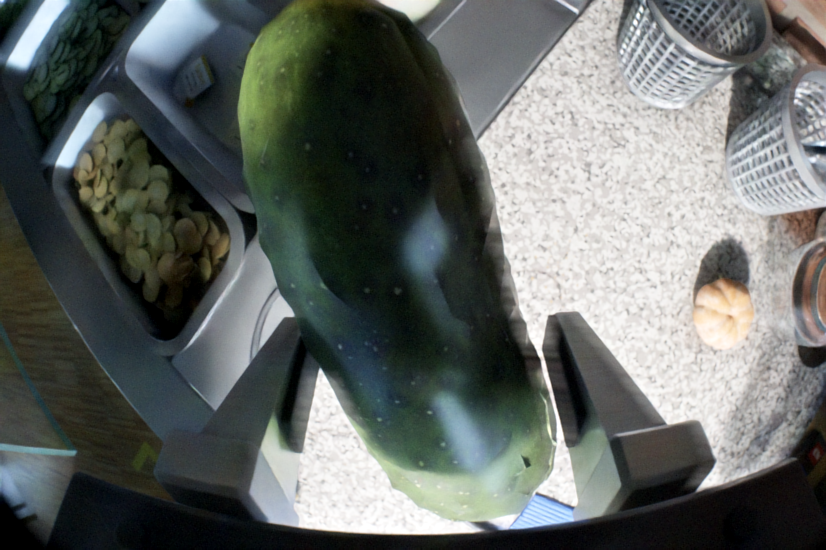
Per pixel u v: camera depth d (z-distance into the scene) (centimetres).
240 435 7.2
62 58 48.0
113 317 39.7
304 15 7.1
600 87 39.2
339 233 7.2
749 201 35.1
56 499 124.9
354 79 6.9
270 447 7.5
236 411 7.8
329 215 7.1
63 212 41.5
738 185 36.8
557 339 10.3
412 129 7.4
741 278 35.9
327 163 6.9
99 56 47.8
